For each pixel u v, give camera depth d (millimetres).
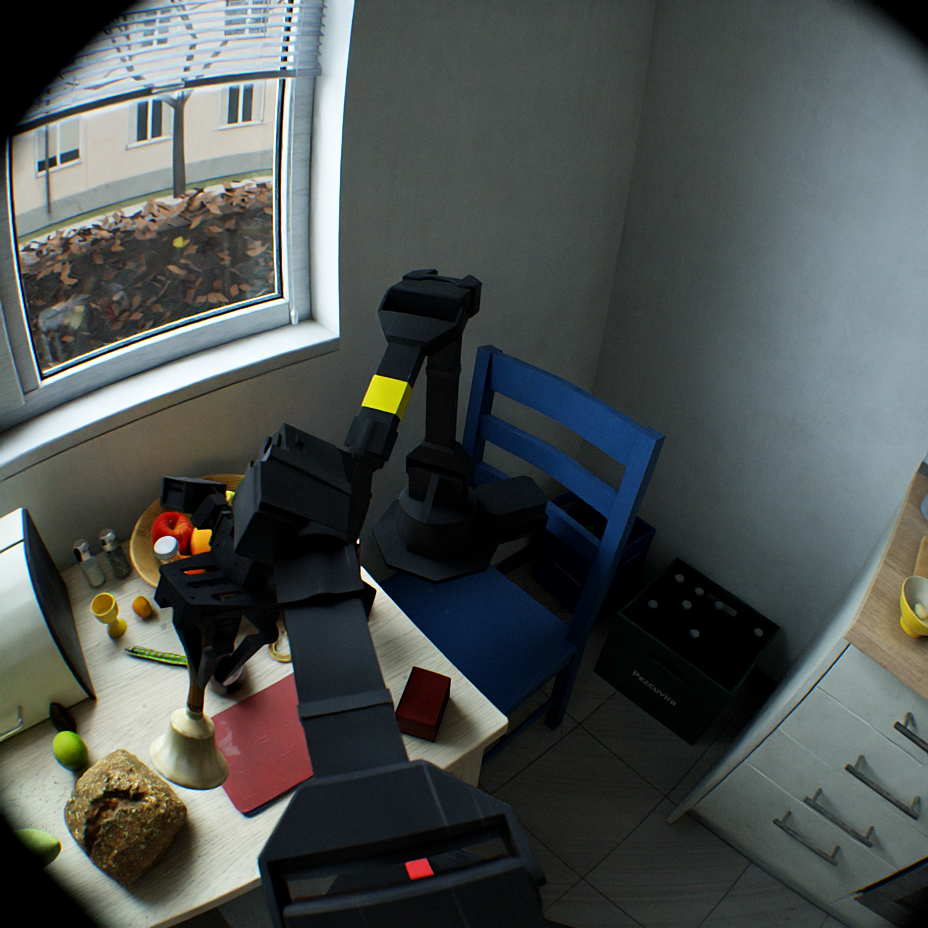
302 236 918
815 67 775
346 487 343
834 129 828
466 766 722
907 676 574
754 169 1021
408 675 709
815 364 1115
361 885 406
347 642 243
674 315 1361
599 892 1034
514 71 867
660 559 1713
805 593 1336
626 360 1537
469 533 877
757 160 1004
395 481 1285
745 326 1219
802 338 1116
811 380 1137
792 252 1048
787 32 768
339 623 251
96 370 746
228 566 370
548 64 902
